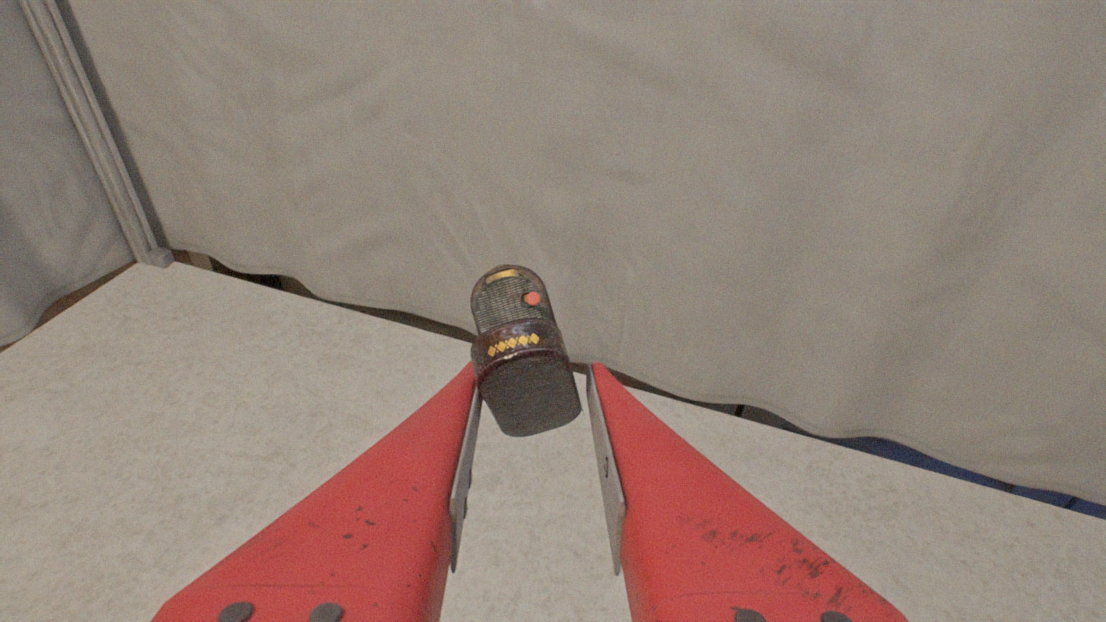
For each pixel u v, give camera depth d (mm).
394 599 98
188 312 726
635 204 557
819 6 416
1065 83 406
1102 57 396
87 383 639
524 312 203
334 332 710
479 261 647
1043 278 482
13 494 543
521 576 504
